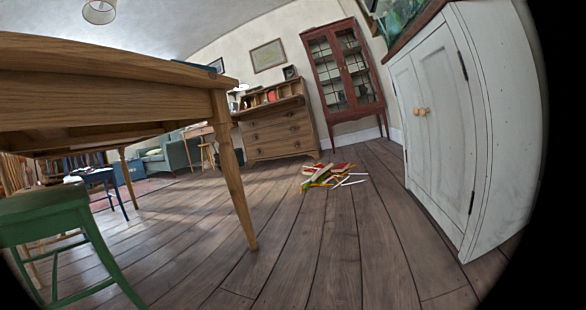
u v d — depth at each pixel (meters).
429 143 0.381
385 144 1.437
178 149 2.577
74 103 0.190
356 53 1.859
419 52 0.338
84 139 0.405
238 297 0.315
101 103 0.245
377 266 0.288
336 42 1.699
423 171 0.432
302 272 0.383
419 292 0.125
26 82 0.097
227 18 2.396
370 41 1.439
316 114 2.202
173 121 0.737
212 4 1.977
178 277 0.402
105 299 0.187
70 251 0.354
